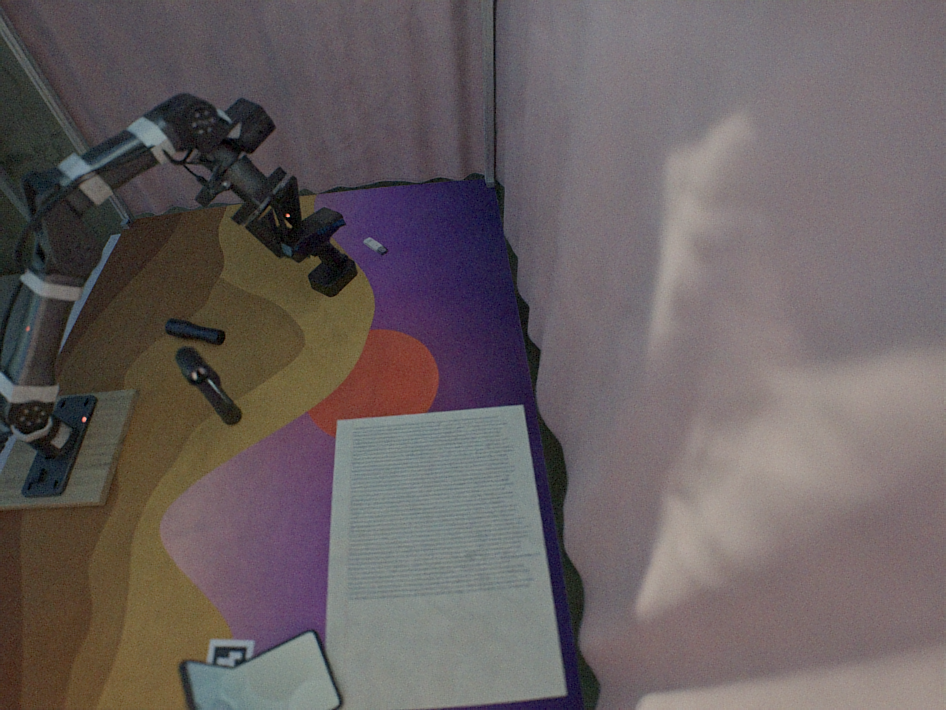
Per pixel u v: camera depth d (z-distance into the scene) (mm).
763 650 217
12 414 648
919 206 124
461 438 779
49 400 683
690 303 259
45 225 560
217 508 718
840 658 165
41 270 601
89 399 805
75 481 725
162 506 719
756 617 216
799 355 186
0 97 1429
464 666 591
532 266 850
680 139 265
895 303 134
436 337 896
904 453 124
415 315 928
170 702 564
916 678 130
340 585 652
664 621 320
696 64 237
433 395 826
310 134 1051
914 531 126
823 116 150
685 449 301
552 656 594
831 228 158
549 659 592
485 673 585
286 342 900
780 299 192
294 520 707
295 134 1048
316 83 968
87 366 884
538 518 701
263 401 827
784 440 192
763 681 216
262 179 767
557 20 462
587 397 578
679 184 271
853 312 154
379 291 967
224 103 973
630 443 383
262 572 662
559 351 632
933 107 115
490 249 1027
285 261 1029
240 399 831
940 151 115
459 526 698
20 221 1815
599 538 527
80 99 922
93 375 871
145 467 758
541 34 549
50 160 1631
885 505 134
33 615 622
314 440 783
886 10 119
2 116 1478
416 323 916
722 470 255
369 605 636
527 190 751
